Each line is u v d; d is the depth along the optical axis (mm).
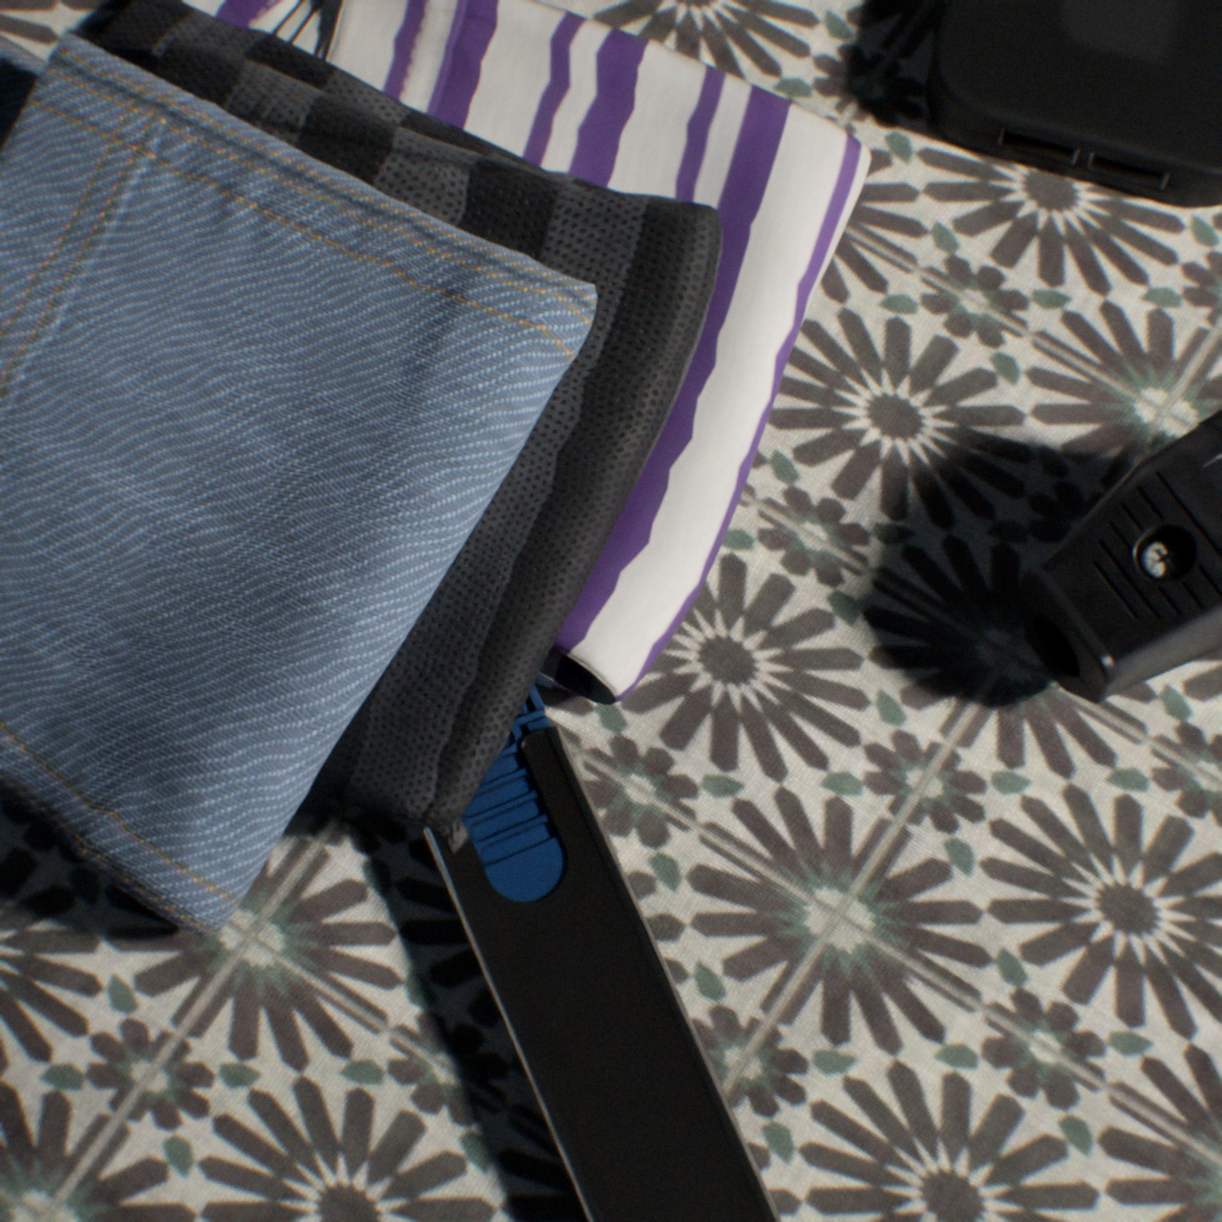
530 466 432
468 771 412
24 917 425
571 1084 405
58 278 439
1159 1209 410
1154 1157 412
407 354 425
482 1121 414
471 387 422
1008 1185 411
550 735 425
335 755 422
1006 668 441
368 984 421
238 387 430
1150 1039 419
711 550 439
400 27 472
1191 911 426
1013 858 429
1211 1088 416
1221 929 425
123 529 426
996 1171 412
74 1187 410
